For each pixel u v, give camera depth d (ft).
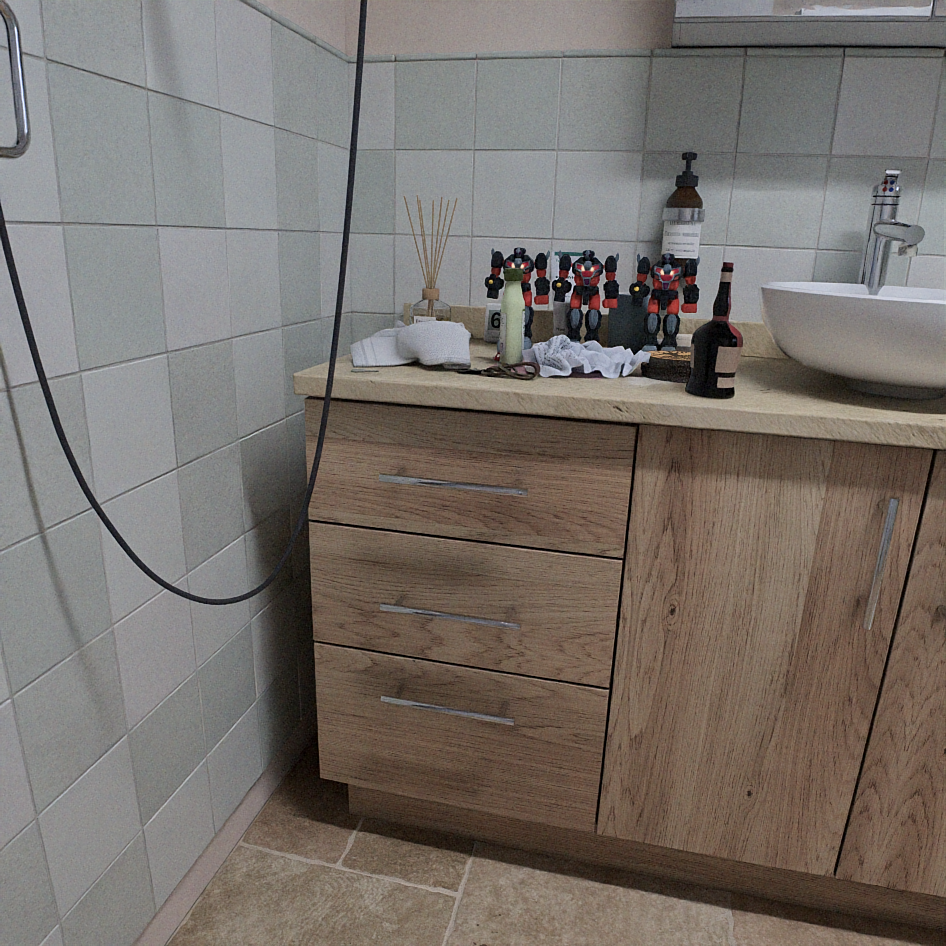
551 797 3.637
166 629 3.140
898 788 3.187
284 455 4.048
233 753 3.803
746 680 3.214
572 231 4.294
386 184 4.471
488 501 3.264
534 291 4.443
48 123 2.252
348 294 4.677
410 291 4.626
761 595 3.089
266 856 3.929
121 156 2.584
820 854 3.372
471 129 4.265
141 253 2.747
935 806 3.170
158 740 3.153
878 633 3.015
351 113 4.400
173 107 2.829
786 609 3.080
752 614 3.122
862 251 3.777
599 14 3.968
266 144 3.527
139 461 2.859
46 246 2.302
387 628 3.581
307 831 4.109
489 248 4.434
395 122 4.359
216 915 3.561
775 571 3.046
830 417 2.763
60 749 2.578
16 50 1.904
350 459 3.368
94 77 2.414
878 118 3.762
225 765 3.733
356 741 3.829
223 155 3.191
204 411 3.259
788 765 3.282
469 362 3.406
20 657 2.364
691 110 3.962
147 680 3.041
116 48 2.493
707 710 3.300
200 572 3.353
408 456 3.295
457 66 4.184
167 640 3.155
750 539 3.033
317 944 3.434
